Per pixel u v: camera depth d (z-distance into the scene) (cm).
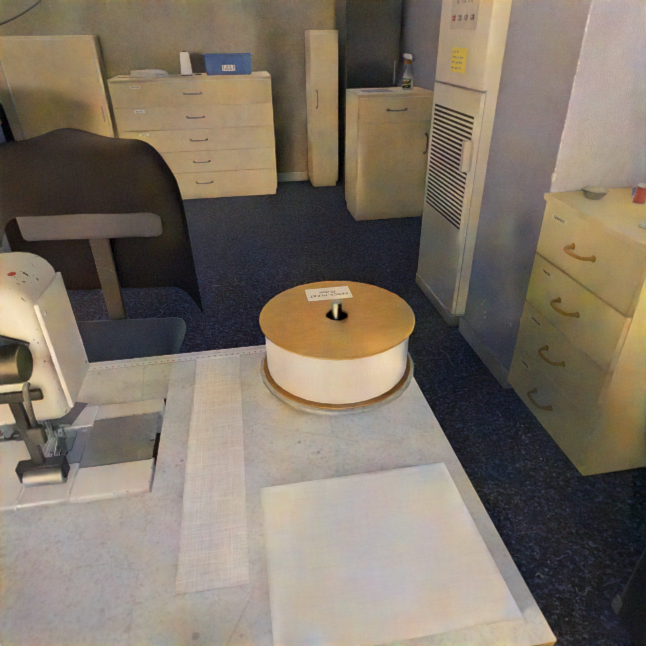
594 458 156.7
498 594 49.4
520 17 165.5
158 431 75.1
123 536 55.8
